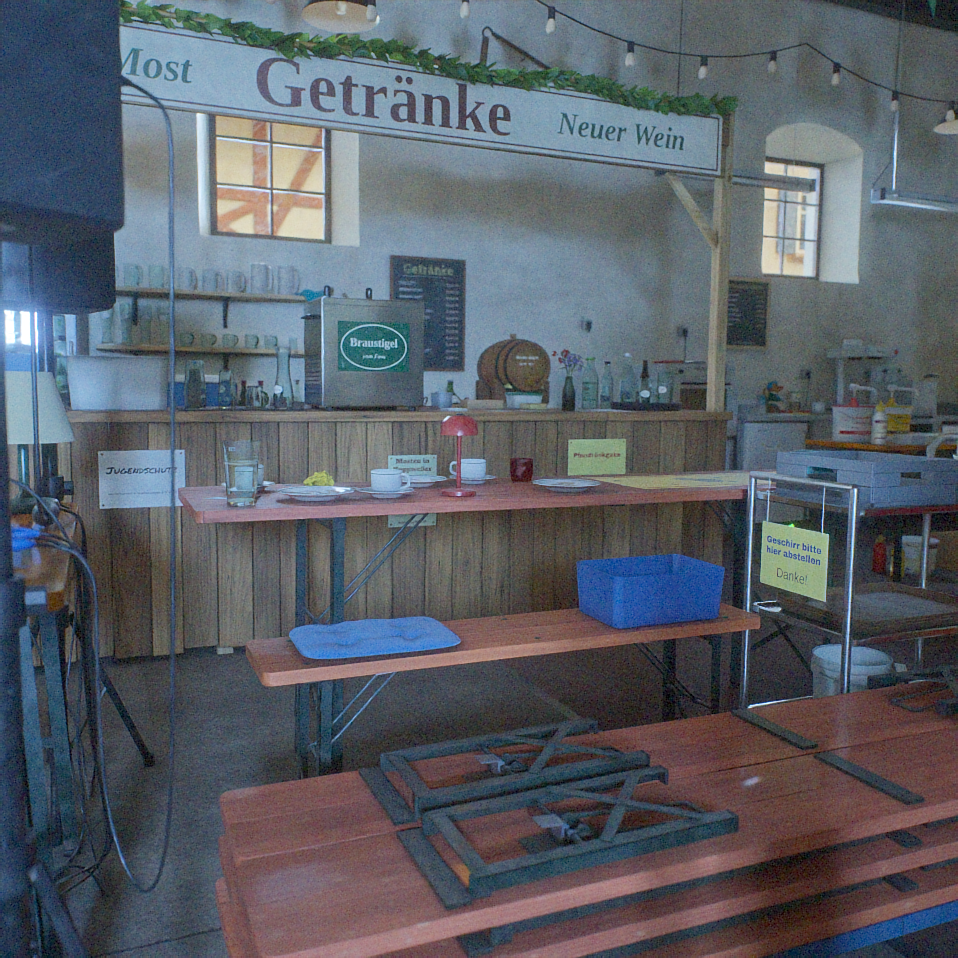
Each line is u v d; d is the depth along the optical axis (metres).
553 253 6.417
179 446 3.367
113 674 3.259
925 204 6.650
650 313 6.781
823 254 7.774
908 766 1.691
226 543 3.467
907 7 7.308
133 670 3.307
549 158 6.347
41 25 0.936
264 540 3.522
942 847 1.551
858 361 7.617
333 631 2.030
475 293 6.216
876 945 1.717
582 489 2.447
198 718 2.839
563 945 1.265
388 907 1.210
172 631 1.242
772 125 7.076
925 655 3.618
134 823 2.157
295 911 1.199
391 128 3.565
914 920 1.543
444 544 3.820
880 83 7.443
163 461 3.347
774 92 7.041
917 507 2.238
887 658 2.459
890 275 7.665
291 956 1.108
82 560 1.307
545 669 3.375
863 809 1.511
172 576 1.234
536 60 6.159
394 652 1.889
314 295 5.521
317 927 1.163
